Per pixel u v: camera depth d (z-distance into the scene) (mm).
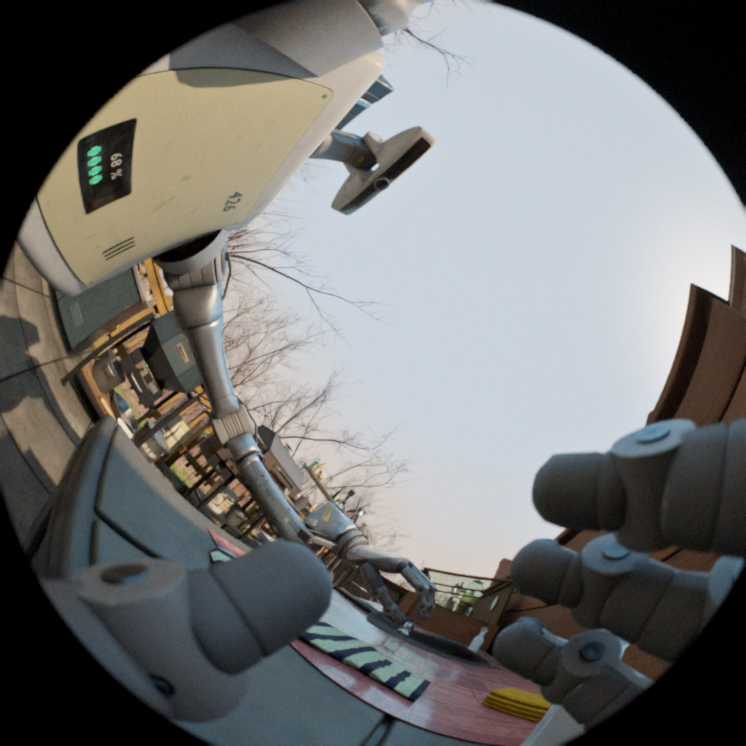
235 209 165
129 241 83
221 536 194
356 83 62
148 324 984
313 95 62
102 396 594
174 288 235
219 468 1400
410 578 256
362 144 206
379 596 250
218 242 213
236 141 73
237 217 186
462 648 263
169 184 68
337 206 301
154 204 73
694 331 145
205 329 307
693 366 168
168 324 890
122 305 654
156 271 1162
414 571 278
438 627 677
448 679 115
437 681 104
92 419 540
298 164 143
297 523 364
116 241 68
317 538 317
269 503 379
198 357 327
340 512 390
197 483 1464
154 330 831
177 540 97
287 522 361
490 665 219
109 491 54
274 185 160
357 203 292
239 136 70
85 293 393
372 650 131
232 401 424
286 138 98
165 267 179
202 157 68
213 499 1430
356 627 222
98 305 502
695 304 124
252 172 120
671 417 242
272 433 1918
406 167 223
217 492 1395
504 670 188
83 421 431
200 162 71
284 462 1919
